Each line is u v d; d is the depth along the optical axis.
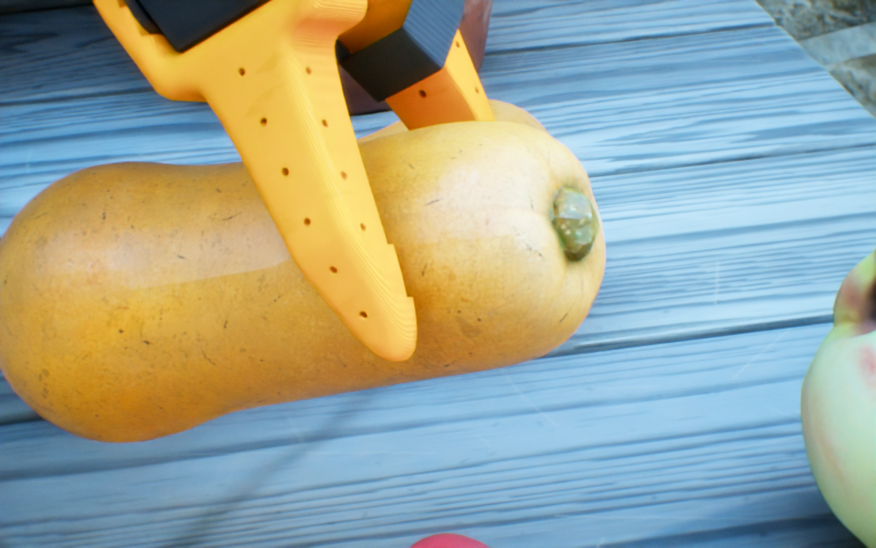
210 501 0.589
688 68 0.836
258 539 0.572
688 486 0.586
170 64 0.484
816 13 1.029
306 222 0.474
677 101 0.809
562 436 0.610
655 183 0.749
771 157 0.771
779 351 0.646
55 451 0.614
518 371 0.642
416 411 0.625
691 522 0.571
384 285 0.473
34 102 0.838
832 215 0.723
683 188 0.745
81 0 0.918
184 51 0.489
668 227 0.720
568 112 0.805
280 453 0.608
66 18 0.909
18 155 0.790
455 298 0.481
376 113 0.811
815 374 0.527
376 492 0.589
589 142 0.781
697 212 0.729
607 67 0.840
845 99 0.805
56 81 0.850
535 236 0.481
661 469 0.594
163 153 0.787
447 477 0.594
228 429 0.620
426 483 0.592
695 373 0.637
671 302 0.675
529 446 0.606
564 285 0.486
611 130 0.789
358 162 0.479
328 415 0.625
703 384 0.632
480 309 0.481
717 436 0.607
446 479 0.593
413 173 0.488
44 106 0.829
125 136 0.801
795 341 0.651
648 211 0.731
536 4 0.902
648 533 0.567
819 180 0.746
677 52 0.851
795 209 0.728
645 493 0.584
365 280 0.472
